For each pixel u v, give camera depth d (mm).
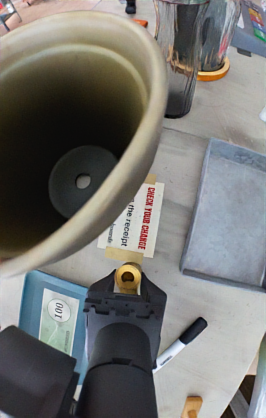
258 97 303
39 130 247
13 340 84
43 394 65
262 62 319
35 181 277
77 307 272
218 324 250
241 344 238
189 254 270
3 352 73
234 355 236
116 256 282
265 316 241
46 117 237
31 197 260
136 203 293
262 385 240
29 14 2086
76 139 293
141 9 395
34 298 282
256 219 266
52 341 267
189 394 231
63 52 155
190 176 292
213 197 280
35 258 76
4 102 182
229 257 263
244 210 271
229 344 241
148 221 287
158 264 276
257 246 260
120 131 230
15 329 95
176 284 268
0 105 180
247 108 301
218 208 276
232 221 271
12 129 214
